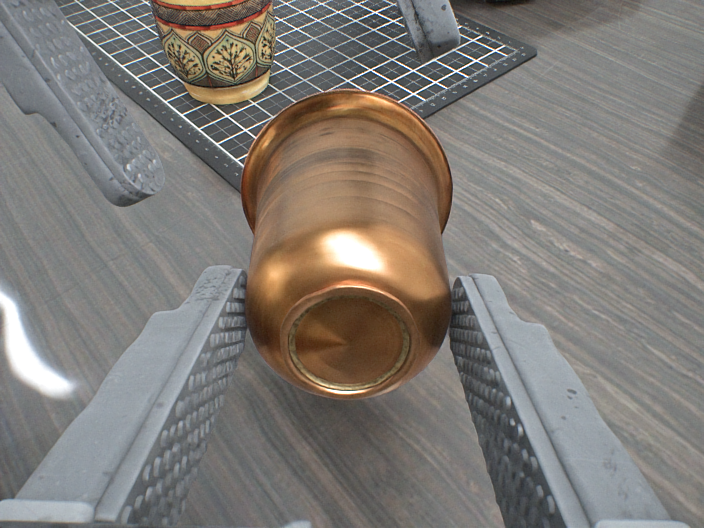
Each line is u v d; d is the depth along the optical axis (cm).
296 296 13.8
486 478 24.8
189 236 35.1
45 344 29.9
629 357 28.7
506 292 31.6
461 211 36.1
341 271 13.5
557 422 9.6
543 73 47.0
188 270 33.2
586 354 28.9
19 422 27.0
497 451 11.1
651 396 27.2
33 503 7.5
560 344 29.3
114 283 32.7
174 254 34.1
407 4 13.7
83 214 36.6
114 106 17.1
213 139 41.4
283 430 26.4
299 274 13.7
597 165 38.9
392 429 26.4
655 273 32.4
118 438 8.9
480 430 12.7
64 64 15.7
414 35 14.1
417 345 14.3
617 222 35.2
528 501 9.3
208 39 39.2
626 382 27.8
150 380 10.4
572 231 34.7
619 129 41.6
